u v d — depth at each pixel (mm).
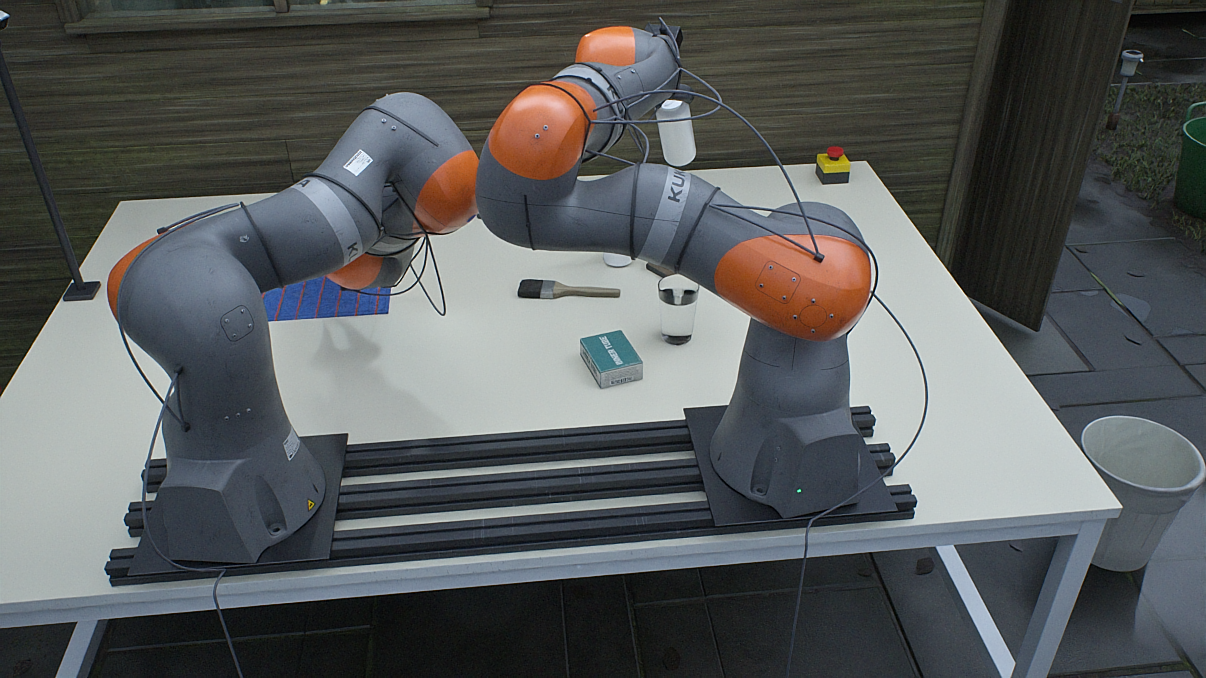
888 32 2553
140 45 2380
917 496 1652
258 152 2558
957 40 2584
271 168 2586
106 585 1510
